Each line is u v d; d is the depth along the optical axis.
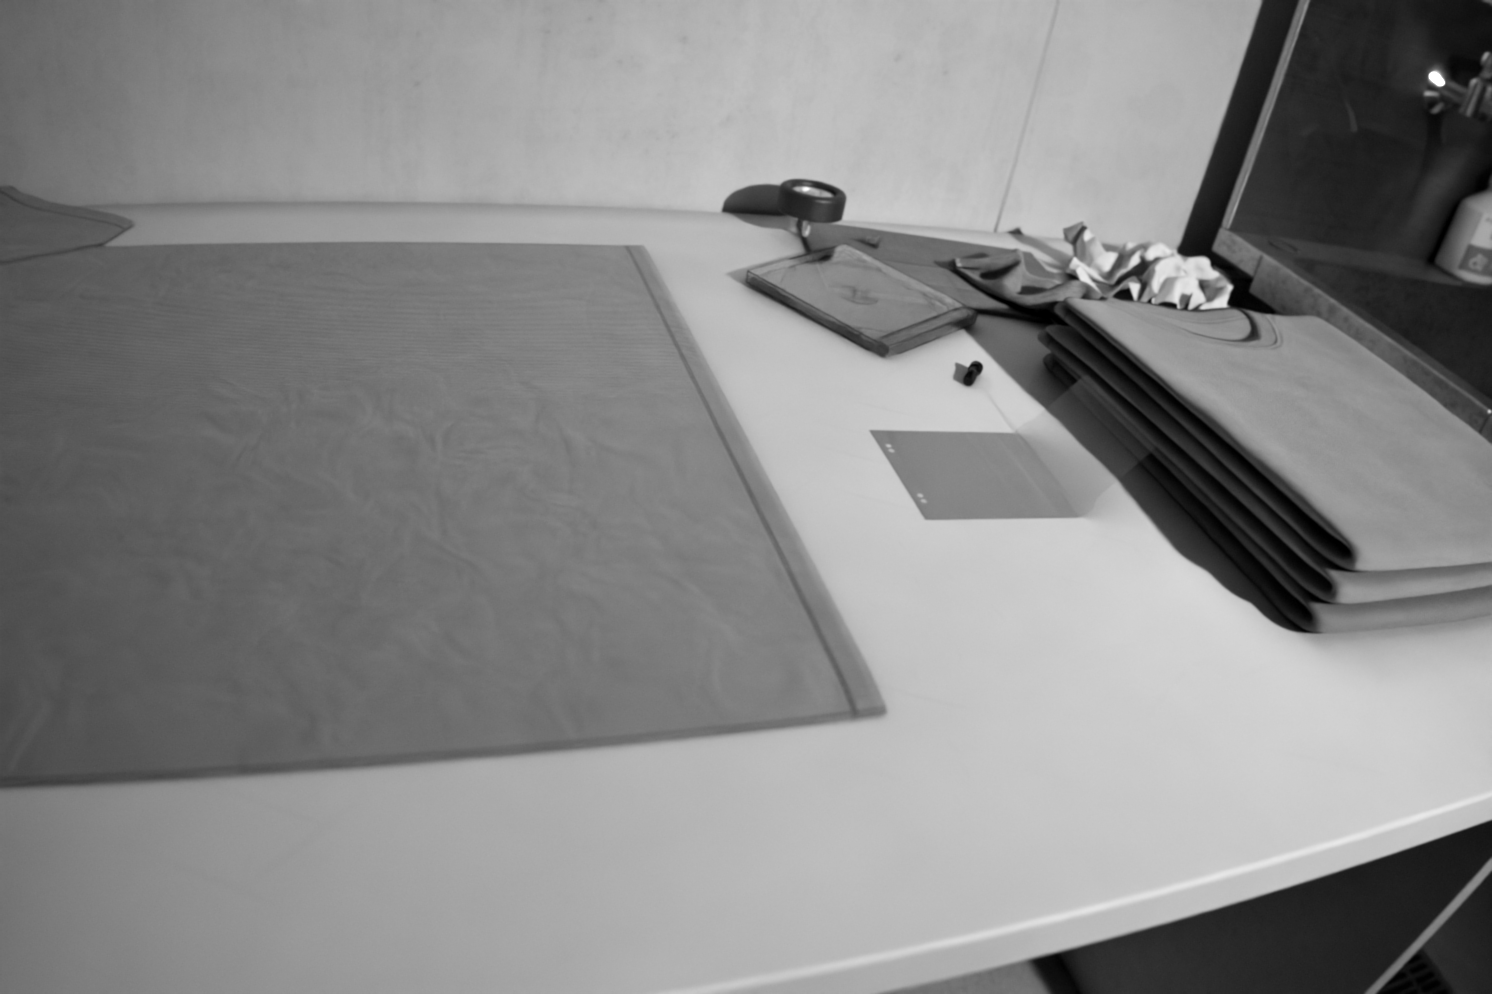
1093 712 0.477
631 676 0.443
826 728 0.443
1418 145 1.065
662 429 0.611
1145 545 0.604
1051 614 0.534
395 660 0.426
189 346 0.607
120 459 0.504
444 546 0.492
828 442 0.639
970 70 0.944
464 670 0.429
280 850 0.347
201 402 0.559
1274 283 1.005
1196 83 1.014
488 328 0.683
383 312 0.680
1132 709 0.482
